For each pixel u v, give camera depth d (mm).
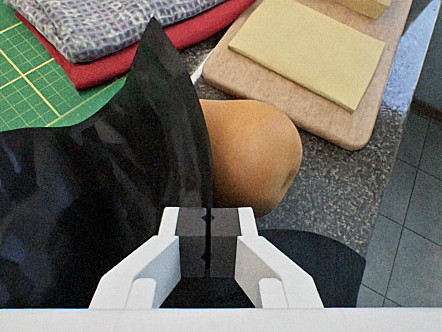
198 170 121
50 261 122
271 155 135
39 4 208
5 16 236
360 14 264
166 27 231
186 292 114
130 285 67
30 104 204
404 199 1213
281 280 70
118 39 206
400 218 1176
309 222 189
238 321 52
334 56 232
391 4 274
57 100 207
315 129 210
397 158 1296
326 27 246
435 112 1373
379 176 207
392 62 243
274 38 235
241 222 92
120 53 215
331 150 213
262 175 134
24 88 209
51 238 124
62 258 126
